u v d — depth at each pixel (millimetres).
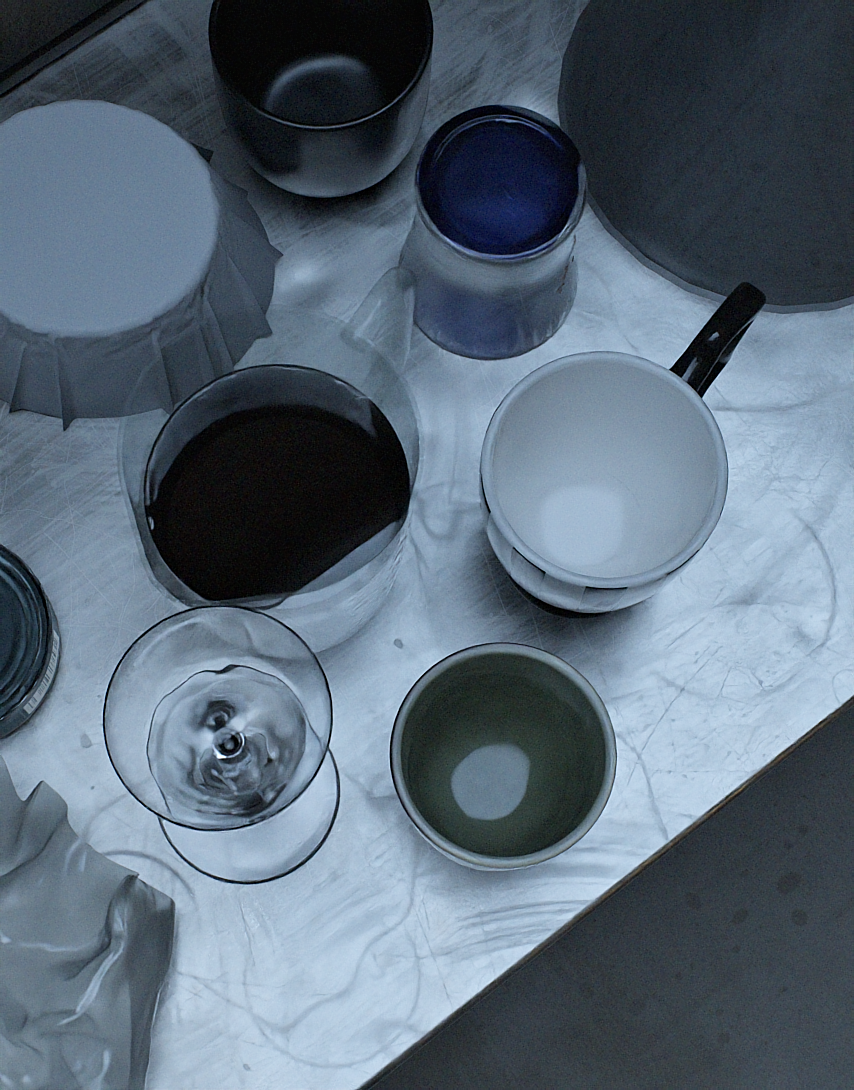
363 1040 844
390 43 928
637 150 904
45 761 869
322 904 857
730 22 865
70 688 878
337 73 947
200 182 865
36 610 855
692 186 895
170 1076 838
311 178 894
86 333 844
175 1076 838
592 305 930
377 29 927
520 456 861
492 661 805
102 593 889
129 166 866
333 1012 846
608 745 787
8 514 897
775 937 1652
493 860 774
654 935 1649
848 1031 1634
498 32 964
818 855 1670
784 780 1685
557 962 1642
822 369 925
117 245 855
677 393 808
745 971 1644
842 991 1642
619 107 908
